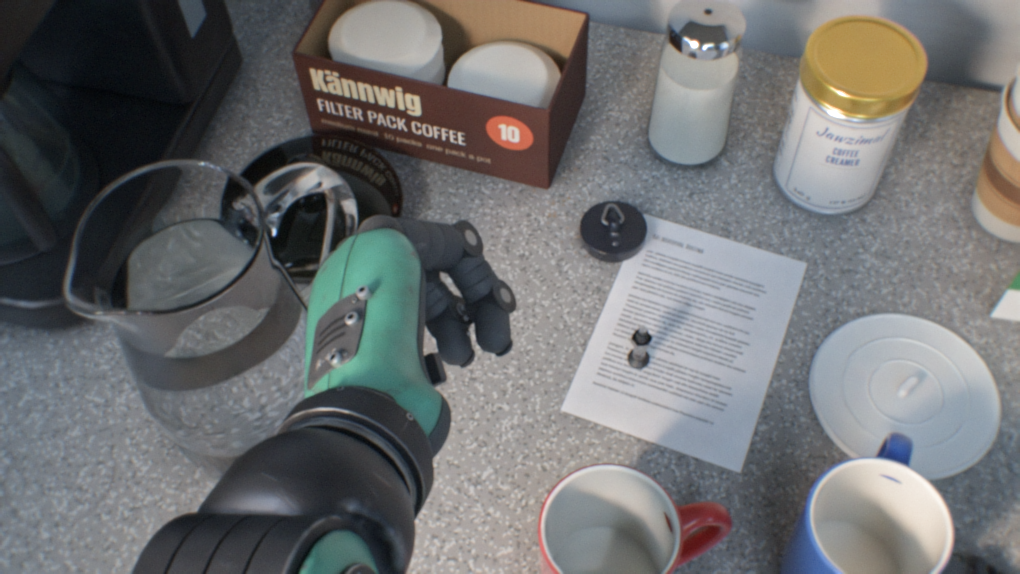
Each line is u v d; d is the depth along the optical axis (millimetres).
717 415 755
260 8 976
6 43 626
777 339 785
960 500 719
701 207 849
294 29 961
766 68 924
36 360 791
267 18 969
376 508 390
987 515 714
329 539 362
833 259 821
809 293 806
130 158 837
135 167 832
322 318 504
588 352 783
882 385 762
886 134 771
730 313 798
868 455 735
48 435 760
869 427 745
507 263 826
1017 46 893
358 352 469
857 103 737
